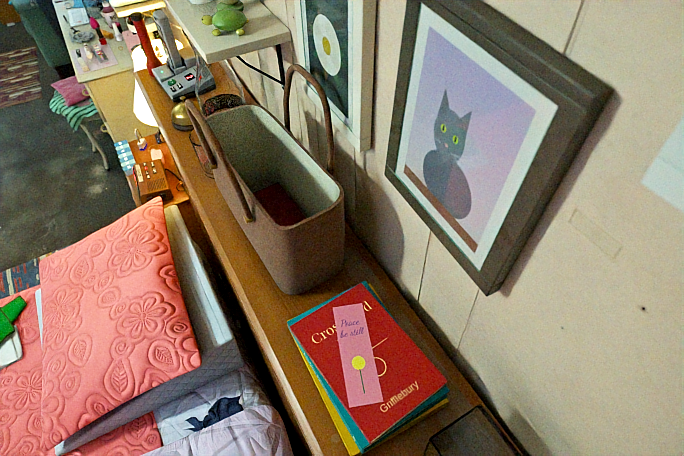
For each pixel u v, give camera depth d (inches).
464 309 23.64
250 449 36.39
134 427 46.90
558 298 16.76
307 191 32.23
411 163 20.93
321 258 27.38
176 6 32.69
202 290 50.02
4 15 155.20
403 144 20.91
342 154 30.44
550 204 15.26
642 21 10.43
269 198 34.39
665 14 9.96
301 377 26.30
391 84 21.33
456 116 16.70
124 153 71.08
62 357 44.94
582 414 18.21
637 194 12.26
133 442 45.94
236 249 32.60
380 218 28.92
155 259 49.54
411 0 16.32
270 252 26.34
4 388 49.96
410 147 20.46
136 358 43.00
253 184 35.82
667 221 11.80
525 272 17.90
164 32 42.99
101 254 51.88
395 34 19.44
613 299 14.44
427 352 27.11
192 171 38.17
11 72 136.91
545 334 18.32
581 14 11.71
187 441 37.80
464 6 14.16
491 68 14.24
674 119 10.65
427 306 27.75
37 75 135.40
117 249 51.46
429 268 25.43
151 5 64.54
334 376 24.18
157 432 46.53
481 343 23.44
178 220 56.96
